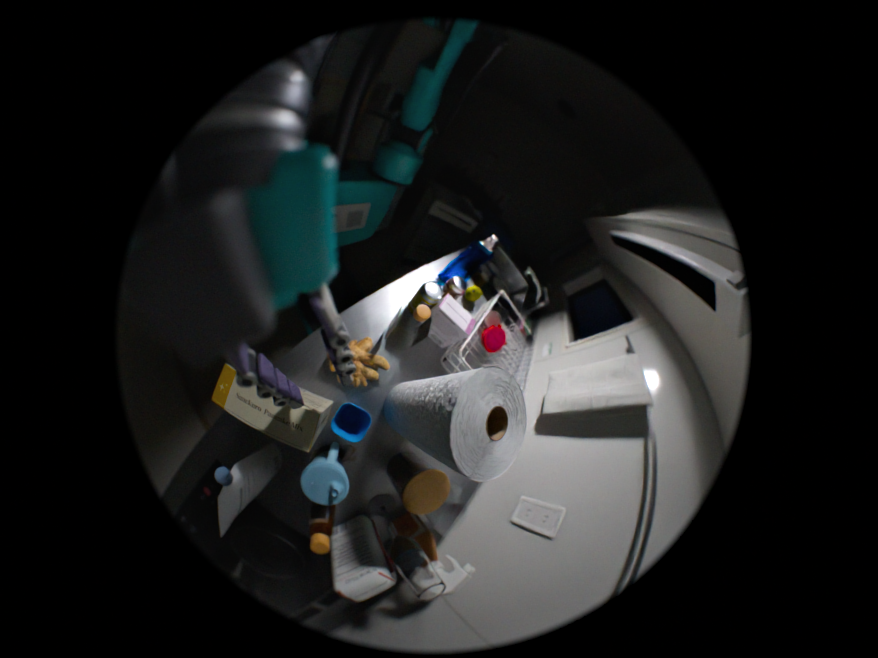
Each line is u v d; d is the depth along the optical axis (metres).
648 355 0.208
